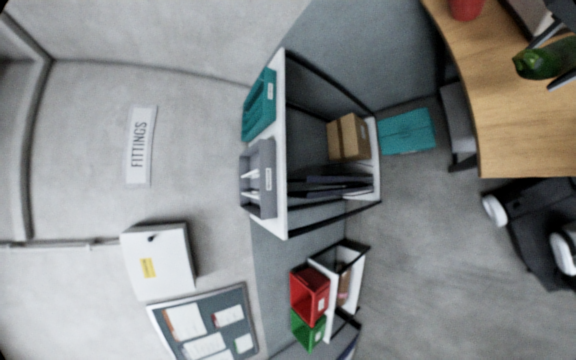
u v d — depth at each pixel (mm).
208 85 643
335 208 1339
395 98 838
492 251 379
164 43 348
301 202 1064
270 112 481
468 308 407
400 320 795
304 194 665
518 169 97
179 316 486
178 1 212
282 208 467
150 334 370
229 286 696
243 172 749
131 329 317
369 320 1052
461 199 581
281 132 465
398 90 737
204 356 508
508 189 317
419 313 683
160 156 520
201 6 256
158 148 512
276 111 496
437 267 663
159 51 375
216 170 698
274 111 492
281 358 821
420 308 689
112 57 282
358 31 388
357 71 639
